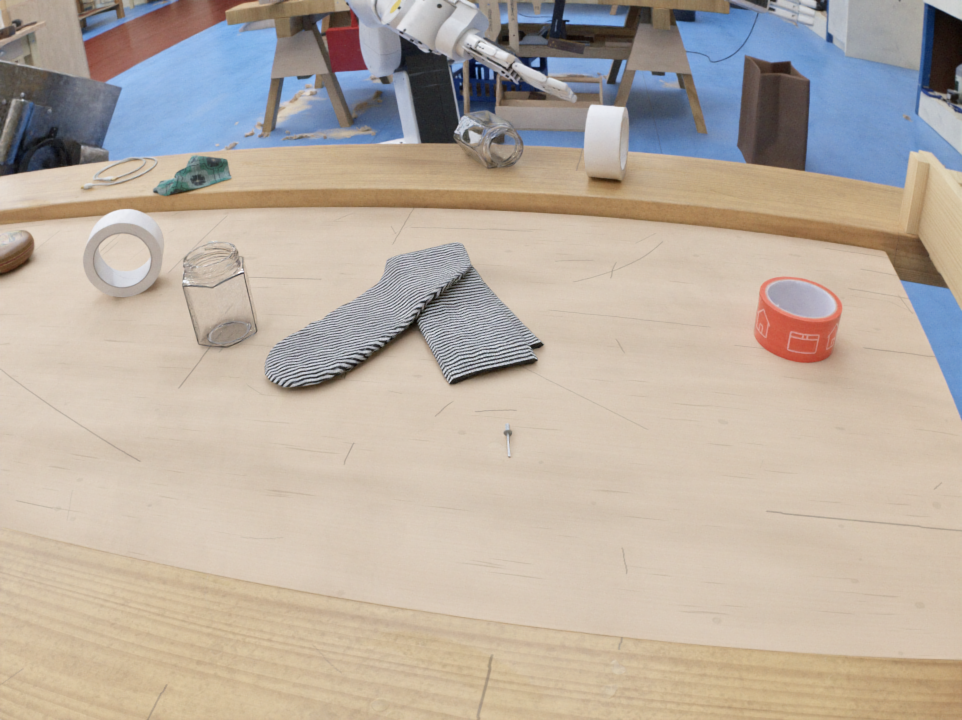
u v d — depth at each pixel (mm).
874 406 690
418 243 1008
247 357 834
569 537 603
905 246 926
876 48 4596
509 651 493
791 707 433
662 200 1003
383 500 651
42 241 1186
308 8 3014
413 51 1595
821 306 776
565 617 545
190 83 4743
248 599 542
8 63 1919
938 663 435
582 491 640
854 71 4318
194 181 1183
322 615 527
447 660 491
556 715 453
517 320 829
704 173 1077
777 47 4761
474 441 699
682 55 2963
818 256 928
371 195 1106
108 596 550
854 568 545
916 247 921
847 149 3020
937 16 3153
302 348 807
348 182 1123
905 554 547
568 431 699
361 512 643
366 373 791
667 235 984
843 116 3432
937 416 670
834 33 4886
